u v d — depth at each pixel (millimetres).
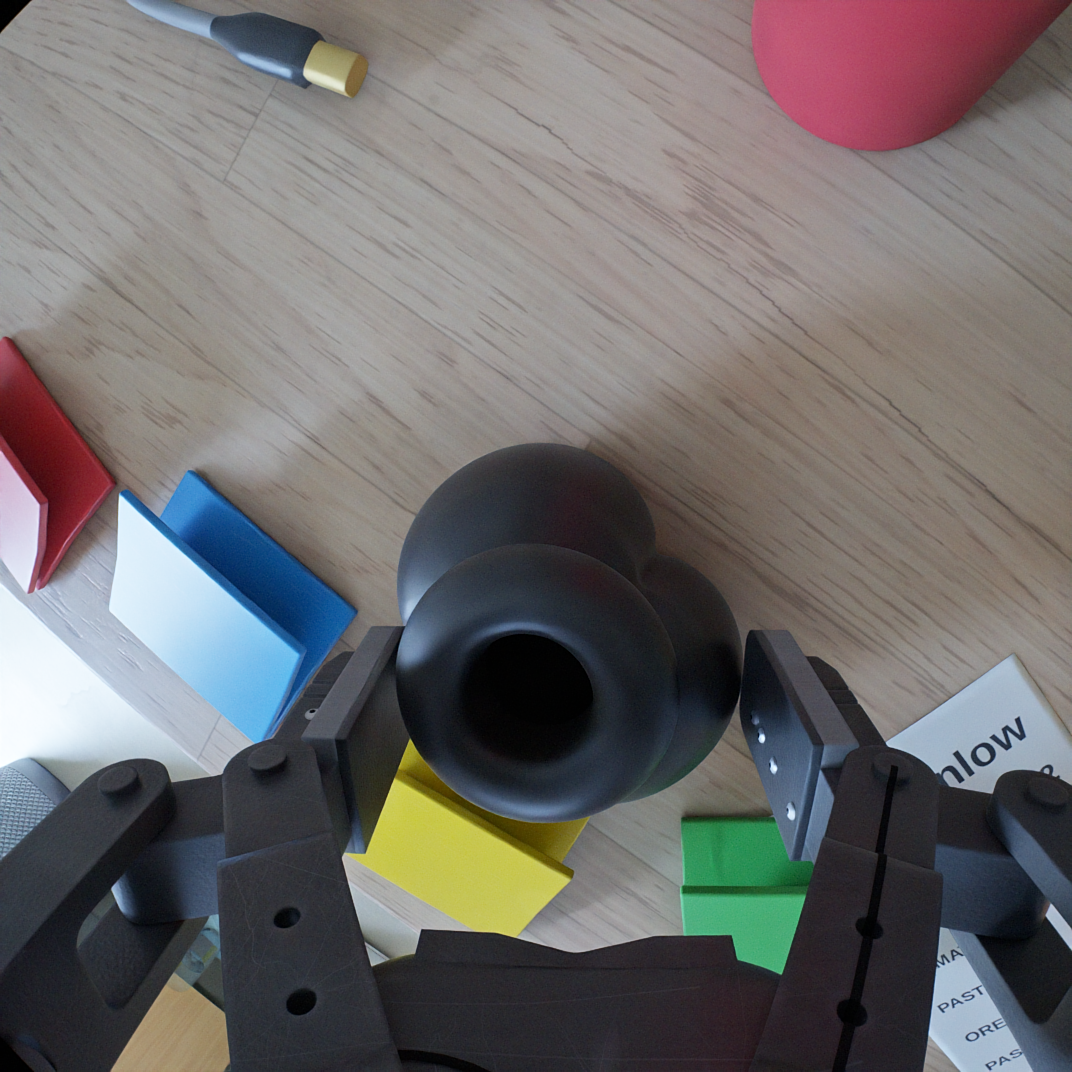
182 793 83
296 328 160
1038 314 129
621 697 93
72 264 169
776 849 158
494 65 140
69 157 164
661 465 150
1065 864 63
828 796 84
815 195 133
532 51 138
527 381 152
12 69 163
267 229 157
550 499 113
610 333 146
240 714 174
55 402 177
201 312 164
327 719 93
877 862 60
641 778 98
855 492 143
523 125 141
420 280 152
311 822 72
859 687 150
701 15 130
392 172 149
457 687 100
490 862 155
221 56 151
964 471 137
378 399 159
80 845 67
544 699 134
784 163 133
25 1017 51
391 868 174
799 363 140
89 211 165
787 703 98
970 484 138
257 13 137
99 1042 61
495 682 126
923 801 74
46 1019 54
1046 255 126
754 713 116
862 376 138
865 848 68
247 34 137
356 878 188
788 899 137
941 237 130
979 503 138
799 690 99
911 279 133
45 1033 53
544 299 148
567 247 145
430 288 152
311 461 166
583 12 134
